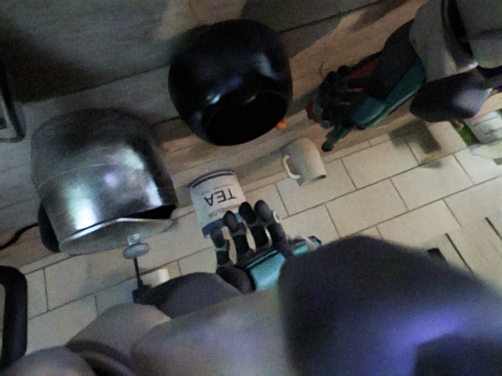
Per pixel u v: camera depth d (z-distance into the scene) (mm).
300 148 458
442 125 698
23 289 358
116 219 194
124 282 564
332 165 658
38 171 200
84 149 198
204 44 173
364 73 305
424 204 628
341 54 281
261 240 151
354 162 661
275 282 95
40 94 189
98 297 554
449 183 646
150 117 258
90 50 172
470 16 110
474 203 630
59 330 535
